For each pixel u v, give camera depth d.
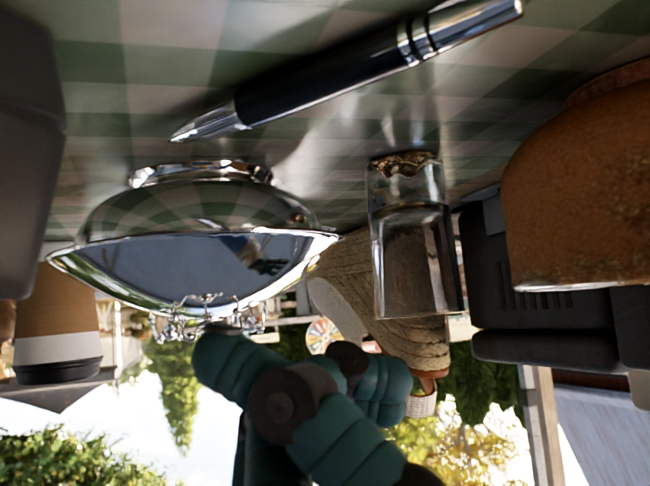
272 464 0.129
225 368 0.129
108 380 13.807
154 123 0.203
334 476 0.115
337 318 0.547
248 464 0.133
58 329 0.412
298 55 0.160
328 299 0.558
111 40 0.142
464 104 0.213
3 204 0.118
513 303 0.388
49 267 0.422
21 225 0.122
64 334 0.414
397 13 0.142
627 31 0.164
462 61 0.174
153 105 0.186
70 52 0.146
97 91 0.172
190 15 0.134
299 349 15.862
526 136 0.264
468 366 17.227
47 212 0.130
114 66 0.156
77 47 0.144
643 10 0.152
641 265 0.156
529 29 0.157
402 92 0.195
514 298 0.387
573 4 0.145
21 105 0.121
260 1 0.131
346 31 0.149
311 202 0.376
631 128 0.160
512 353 0.392
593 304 0.319
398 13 0.142
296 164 0.277
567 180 0.174
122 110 0.188
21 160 0.121
